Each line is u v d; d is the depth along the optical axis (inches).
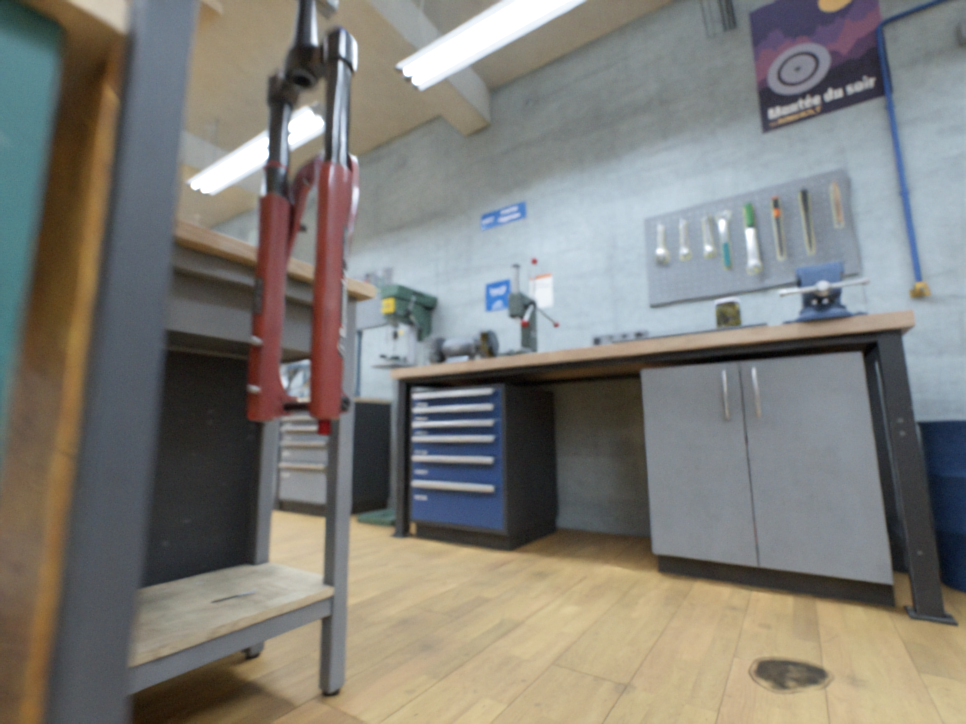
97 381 13.36
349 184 27.10
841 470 58.37
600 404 103.30
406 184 147.27
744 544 63.13
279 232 29.92
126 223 14.23
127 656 13.23
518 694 38.26
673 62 103.66
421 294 126.35
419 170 144.76
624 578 68.25
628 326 101.96
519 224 121.34
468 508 88.58
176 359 44.23
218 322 35.56
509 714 35.56
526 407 93.99
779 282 86.46
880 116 81.61
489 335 102.21
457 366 92.64
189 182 143.24
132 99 14.74
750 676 40.59
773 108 91.14
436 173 140.48
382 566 75.69
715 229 94.45
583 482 103.27
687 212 97.30
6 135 13.32
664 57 104.97
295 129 120.10
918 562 53.41
